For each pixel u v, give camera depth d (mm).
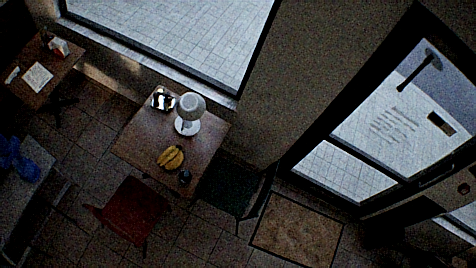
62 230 2301
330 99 1809
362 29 1308
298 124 2160
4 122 2468
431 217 2326
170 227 2571
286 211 2865
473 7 855
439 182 1894
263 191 2158
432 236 2608
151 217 2142
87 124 2799
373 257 2828
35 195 1858
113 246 2373
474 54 1006
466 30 956
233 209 2308
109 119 2878
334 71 1615
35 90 2032
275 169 2159
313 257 2711
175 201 2684
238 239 2655
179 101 1881
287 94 1953
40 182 1869
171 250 2483
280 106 2086
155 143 2091
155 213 2162
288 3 1387
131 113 2960
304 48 1582
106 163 2683
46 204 1963
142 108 2184
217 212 2725
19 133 2555
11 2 2069
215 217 2701
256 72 1912
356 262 2770
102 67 2734
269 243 2692
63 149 2628
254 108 2238
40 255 2122
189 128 2178
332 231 2868
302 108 1999
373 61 1414
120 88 2926
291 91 1913
